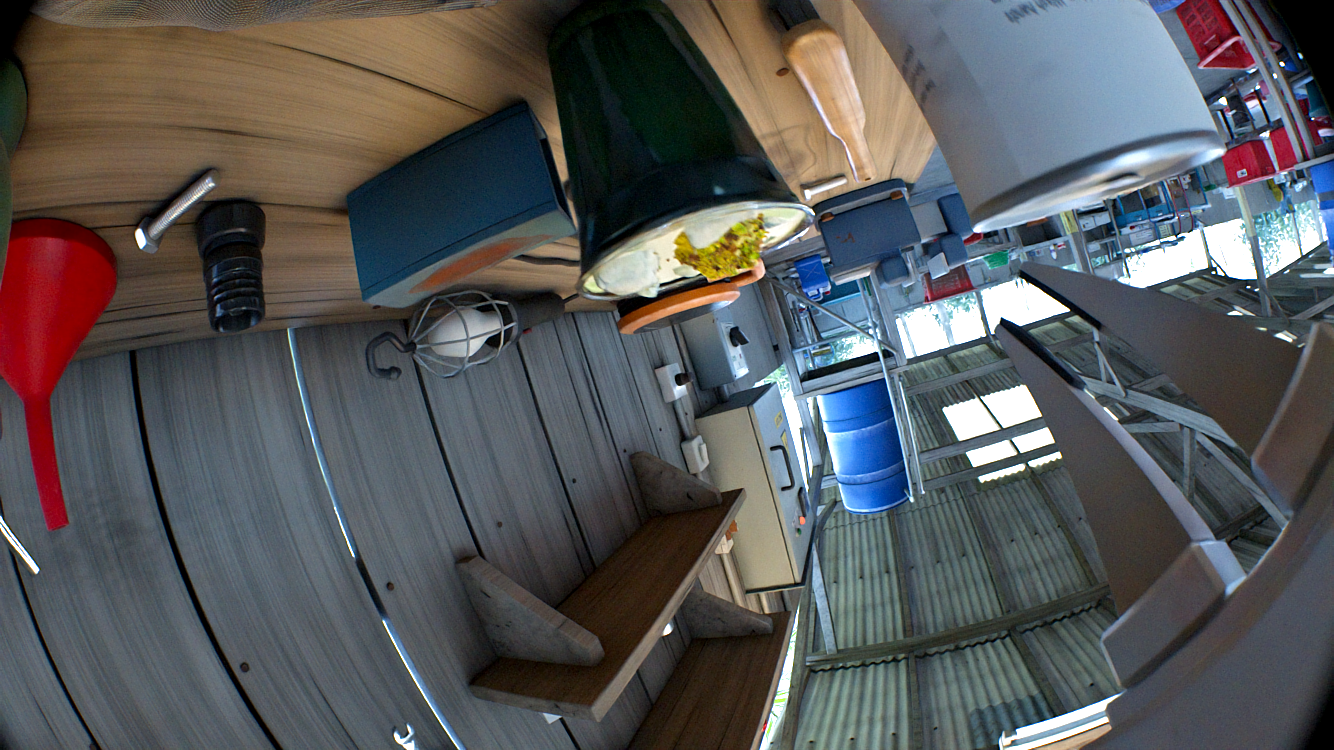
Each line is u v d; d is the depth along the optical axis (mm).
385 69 133
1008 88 67
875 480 2816
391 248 209
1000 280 5481
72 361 140
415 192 205
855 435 2830
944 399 5244
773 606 1482
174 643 181
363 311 405
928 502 3824
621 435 884
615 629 486
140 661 146
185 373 248
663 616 498
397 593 397
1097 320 64
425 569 437
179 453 233
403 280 210
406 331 504
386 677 348
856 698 2251
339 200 210
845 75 185
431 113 177
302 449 347
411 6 105
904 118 317
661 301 652
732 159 133
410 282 217
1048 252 5020
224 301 150
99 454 161
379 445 429
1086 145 56
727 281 711
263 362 324
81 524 134
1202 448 1987
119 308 148
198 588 218
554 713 373
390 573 397
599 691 371
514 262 452
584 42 138
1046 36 51
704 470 1215
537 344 723
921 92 99
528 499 615
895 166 452
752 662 761
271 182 160
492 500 556
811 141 345
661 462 870
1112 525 51
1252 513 1117
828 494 4713
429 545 452
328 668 300
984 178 90
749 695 669
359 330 434
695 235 138
